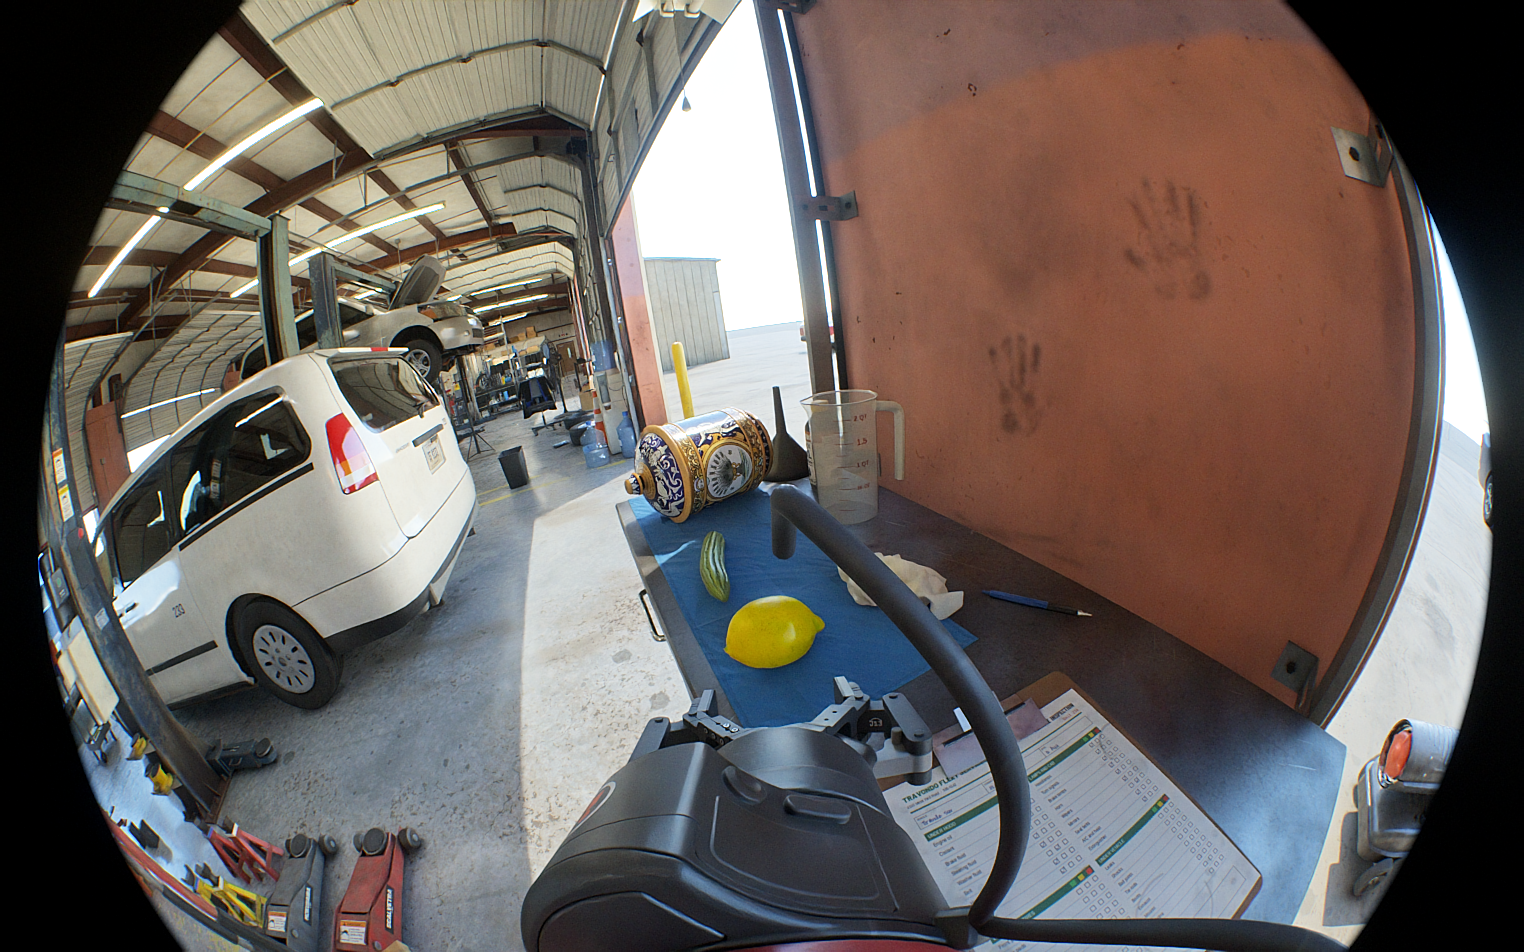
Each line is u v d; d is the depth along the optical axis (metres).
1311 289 0.161
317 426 1.202
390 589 1.497
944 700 0.373
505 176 4.176
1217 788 0.184
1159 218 0.314
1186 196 0.264
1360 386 0.134
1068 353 0.529
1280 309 0.213
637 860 0.056
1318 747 0.135
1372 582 0.120
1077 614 0.426
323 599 1.314
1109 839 0.197
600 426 5.305
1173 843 0.166
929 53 0.460
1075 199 0.410
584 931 0.052
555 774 1.233
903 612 0.052
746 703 0.410
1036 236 0.496
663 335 13.709
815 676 0.431
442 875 0.809
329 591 1.323
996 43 0.352
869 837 0.086
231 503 0.982
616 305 4.424
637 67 1.623
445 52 1.406
